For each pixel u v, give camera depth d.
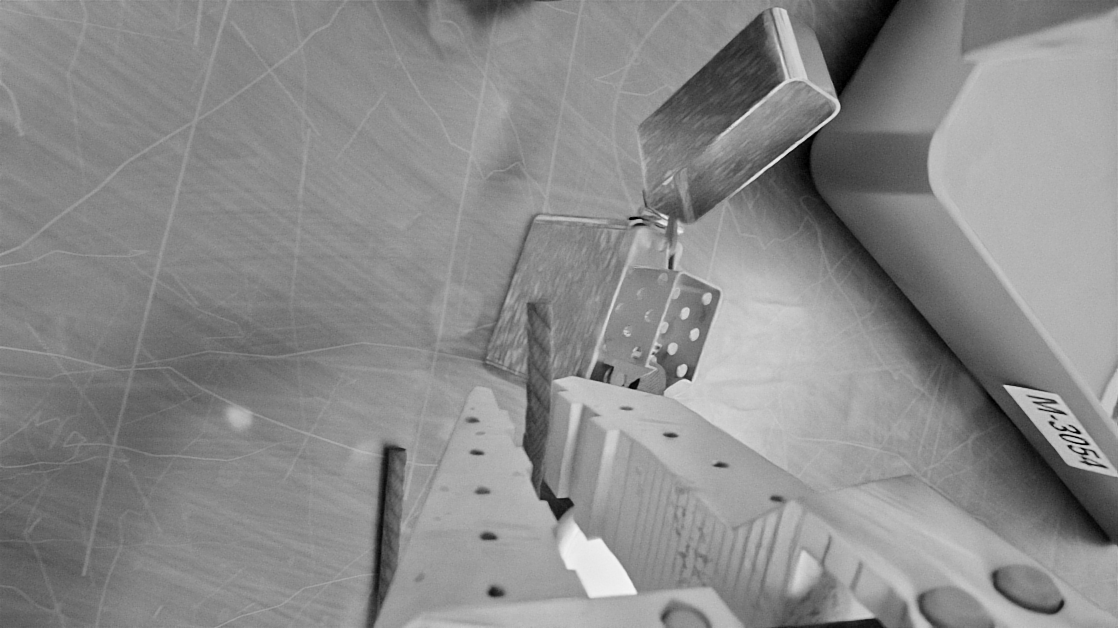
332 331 0.182
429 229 0.190
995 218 0.276
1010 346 0.243
